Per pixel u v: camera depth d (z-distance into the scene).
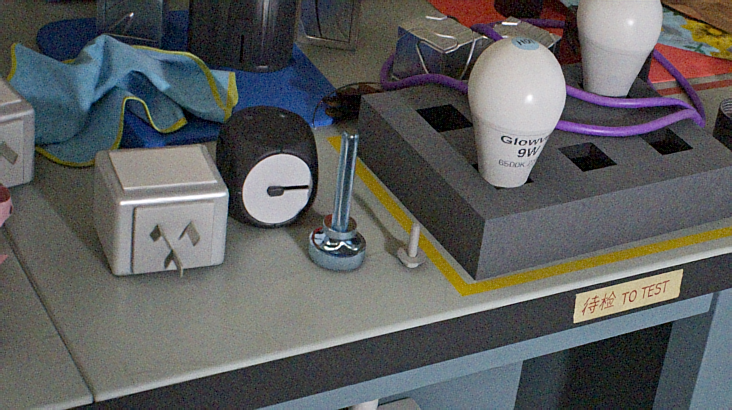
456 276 0.882
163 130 0.936
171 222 0.804
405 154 0.923
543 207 0.888
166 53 0.976
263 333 0.798
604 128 0.976
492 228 0.869
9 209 0.814
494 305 0.869
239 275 0.837
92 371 0.744
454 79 0.983
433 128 0.939
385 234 0.903
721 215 1.003
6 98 0.843
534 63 0.861
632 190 0.932
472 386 1.000
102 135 0.918
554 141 0.959
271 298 0.825
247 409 0.791
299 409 0.872
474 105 0.872
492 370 1.004
